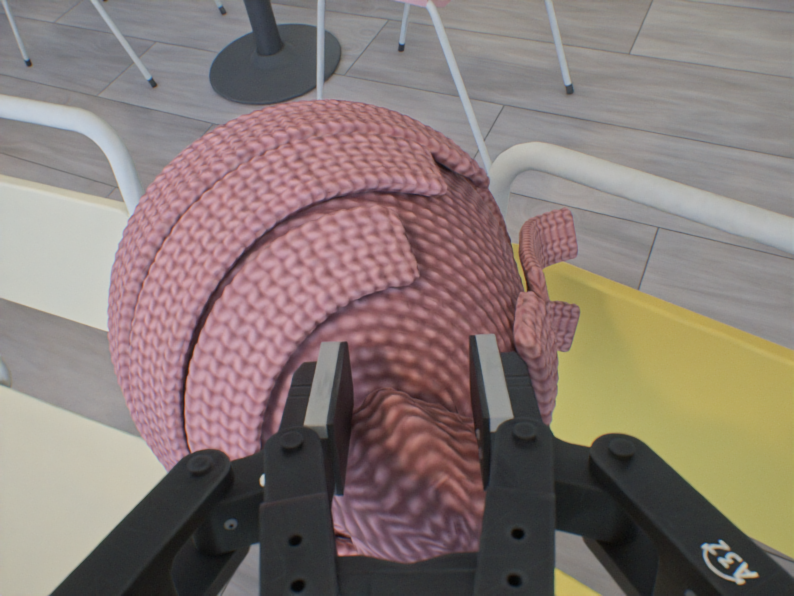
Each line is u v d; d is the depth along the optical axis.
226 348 0.197
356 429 0.172
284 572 0.103
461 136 1.640
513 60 1.806
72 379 1.339
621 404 0.427
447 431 0.163
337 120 0.225
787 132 1.502
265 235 0.206
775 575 0.101
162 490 0.128
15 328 1.444
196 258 0.206
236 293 0.196
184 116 1.848
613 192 0.341
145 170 1.723
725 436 0.392
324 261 0.191
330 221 0.194
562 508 0.132
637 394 0.414
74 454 0.701
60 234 0.532
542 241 0.310
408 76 1.824
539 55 1.805
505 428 0.136
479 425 0.152
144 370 0.221
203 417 0.205
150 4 2.283
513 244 0.414
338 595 0.101
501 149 1.592
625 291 0.380
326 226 0.193
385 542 0.160
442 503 0.155
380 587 0.106
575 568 0.997
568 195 1.470
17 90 2.052
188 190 0.219
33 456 0.706
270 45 1.862
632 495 0.117
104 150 0.440
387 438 0.164
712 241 1.340
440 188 0.209
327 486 0.141
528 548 0.103
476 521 0.154
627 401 0.422
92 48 2.150
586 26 1.860
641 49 1.762
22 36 2.265
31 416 0.737
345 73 1.873
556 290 0.404
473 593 0.097
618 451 0.125
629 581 0.124
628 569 0.126
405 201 0.211
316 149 0.211
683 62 1.705
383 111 0.242
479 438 0.155
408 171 0.207
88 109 1.933
